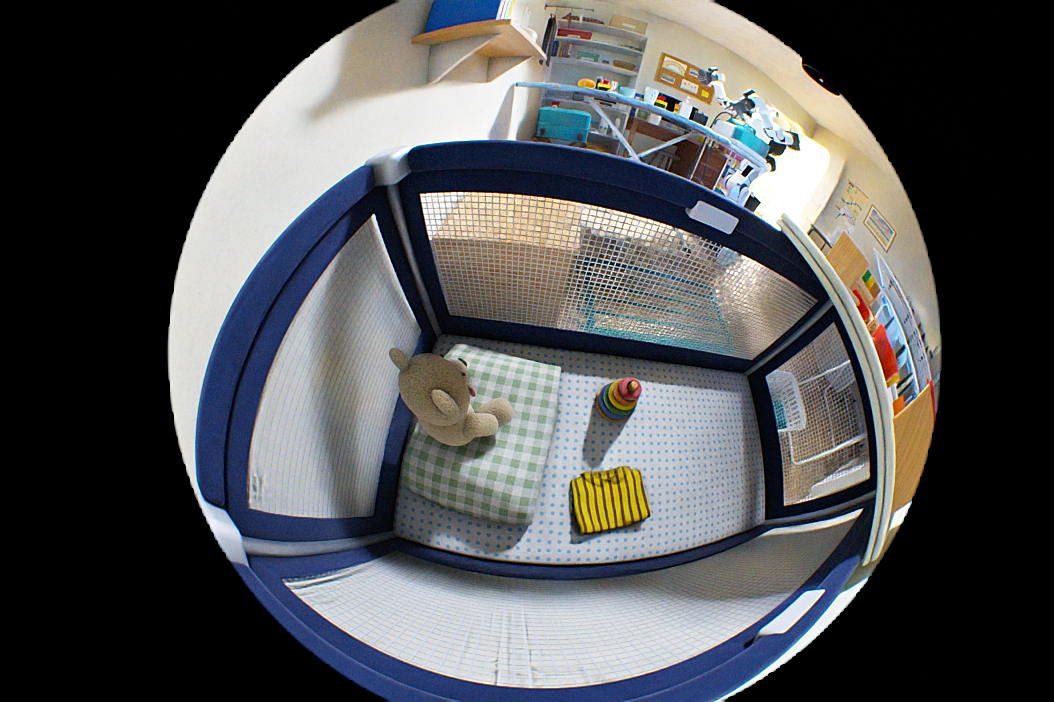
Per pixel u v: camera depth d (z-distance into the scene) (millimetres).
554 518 504
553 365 647
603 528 484
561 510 516
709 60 784
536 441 515
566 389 681
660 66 1141
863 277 206
